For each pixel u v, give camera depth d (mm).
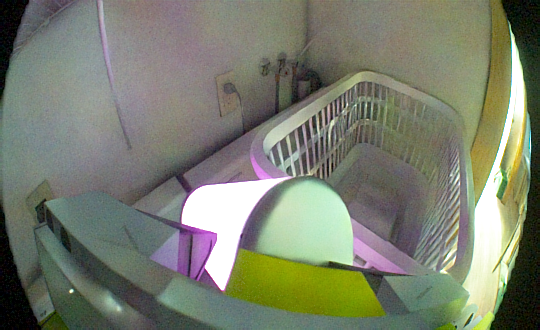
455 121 420
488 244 1020
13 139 171
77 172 368
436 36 456
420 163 661
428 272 155
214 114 654
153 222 61
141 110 472
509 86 233
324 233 121
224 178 516
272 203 106
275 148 621
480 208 1378
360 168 699
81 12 266
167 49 472
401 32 554
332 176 624
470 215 186
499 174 1320
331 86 529
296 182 116
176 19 459
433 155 520
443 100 514
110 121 414
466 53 381
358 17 656
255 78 732
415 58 550
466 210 199
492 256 892
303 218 113
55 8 200
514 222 870
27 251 216
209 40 553
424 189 552
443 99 512
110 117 411
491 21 229
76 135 348
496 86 297
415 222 498
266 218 102
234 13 578
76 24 267
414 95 541
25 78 180
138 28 395
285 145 645
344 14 693
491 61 288
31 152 239
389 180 640
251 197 125
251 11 618
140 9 379
